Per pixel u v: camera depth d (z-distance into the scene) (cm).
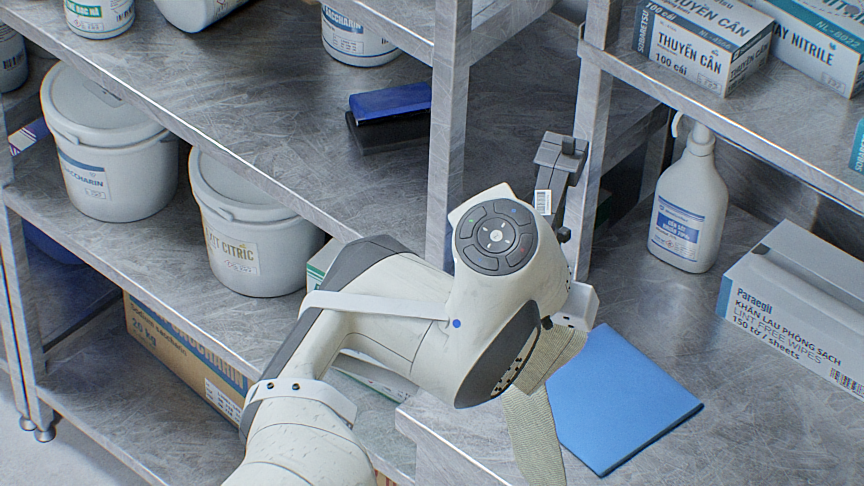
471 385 161.6
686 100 217.7
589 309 178.8
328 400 152.4
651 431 234.1
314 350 157.6
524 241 159.0
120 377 336.8
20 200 301.1
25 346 328.9
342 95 259.3
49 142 310.1
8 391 354.9
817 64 218.8
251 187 275.7
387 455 267.1
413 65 264.2
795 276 244.6
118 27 265.8
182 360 331.6
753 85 219.4
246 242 278.3
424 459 244.3
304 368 155.4
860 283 244.0
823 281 246.7
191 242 295.6
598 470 229.6
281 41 267.1
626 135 253.6
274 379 153.7
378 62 263.2
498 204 160.7
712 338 246.1
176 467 323.1
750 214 262.0
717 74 216.1
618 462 230.7
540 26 271.1
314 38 267.8
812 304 241.0
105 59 263.3
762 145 213.3
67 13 265.6
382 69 263.4
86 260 295.7
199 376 329.6
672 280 253.3
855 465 232.1
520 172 249.5
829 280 244.2
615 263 255.2
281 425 149.1
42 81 309.1
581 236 244.4
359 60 262.5
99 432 328.0
